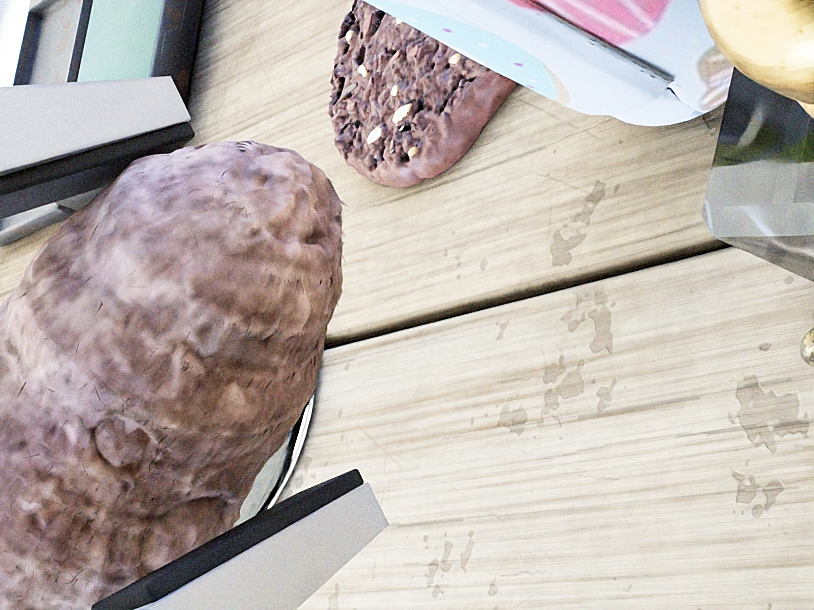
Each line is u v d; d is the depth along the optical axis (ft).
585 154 1.298
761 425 1.073
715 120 1.193
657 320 1.178
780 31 0.753
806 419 1.046
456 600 1.264
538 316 1.284
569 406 1.226
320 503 0.591
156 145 0.597
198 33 1.921
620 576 1.135
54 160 0.566
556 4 1.068
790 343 1.074
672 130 1.226
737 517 1.067
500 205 1.367
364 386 1.444
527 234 1.327
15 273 2.152
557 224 1.301
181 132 0.606
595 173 1.282
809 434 1.040
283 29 1.758
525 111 1.377
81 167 0.572
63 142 0.565
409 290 1.436
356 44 1.567
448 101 1.416
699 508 1.095
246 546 0.564
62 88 0.573
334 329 1.512
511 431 1.270
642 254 1.217
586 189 1.285
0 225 2.209
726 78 1.148
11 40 3.637
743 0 0.768
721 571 1.065
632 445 1.162
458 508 1.294
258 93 1.761
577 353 1.235
